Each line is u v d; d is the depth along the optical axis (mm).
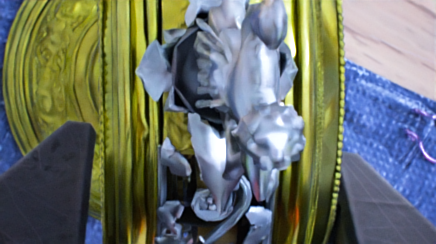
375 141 278
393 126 278
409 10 278
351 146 277
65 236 145
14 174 156
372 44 278
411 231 158
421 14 279
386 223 159
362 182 167
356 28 277
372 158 278
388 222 159
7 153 271
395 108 278
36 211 149
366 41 278
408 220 160
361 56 278
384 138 278
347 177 168
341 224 164
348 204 162
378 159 278
